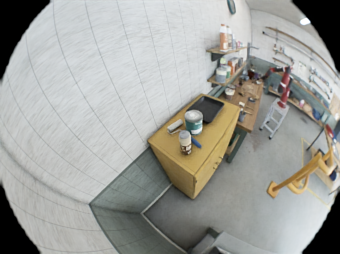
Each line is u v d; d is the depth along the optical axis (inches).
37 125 7.73
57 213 8.17
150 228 39.46
